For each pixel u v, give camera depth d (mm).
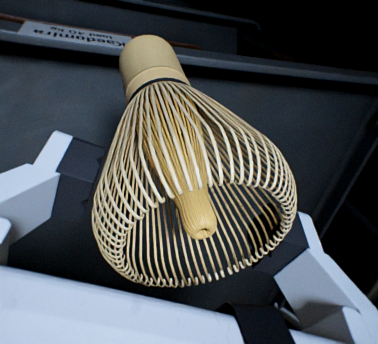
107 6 474
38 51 214
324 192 380
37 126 242
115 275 367
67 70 225
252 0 988
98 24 485
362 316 82
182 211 86
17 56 212
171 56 133
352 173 349
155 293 408
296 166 342
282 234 94
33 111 235
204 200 87
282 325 60
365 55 1214
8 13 450
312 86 288
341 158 353
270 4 1010
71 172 78
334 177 368
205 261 397
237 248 399
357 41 1170
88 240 324
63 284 50
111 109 250
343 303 86
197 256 387
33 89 227
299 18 1061
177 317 54
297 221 102
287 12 1039
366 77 274
